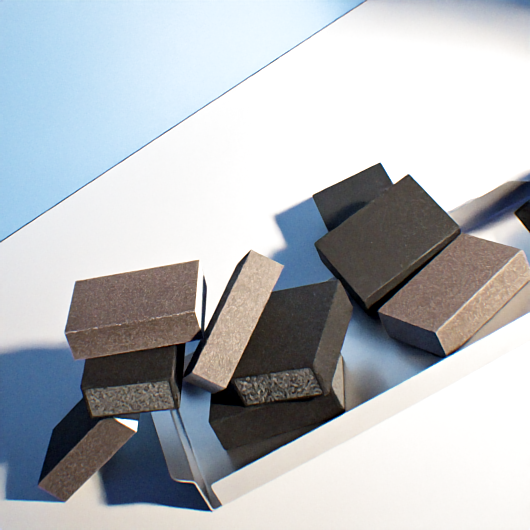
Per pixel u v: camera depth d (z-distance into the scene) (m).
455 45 1.415
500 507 0.851
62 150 1.506
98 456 1.027
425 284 1.039
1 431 1.182
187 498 0.997
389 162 1.275
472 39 1.409
